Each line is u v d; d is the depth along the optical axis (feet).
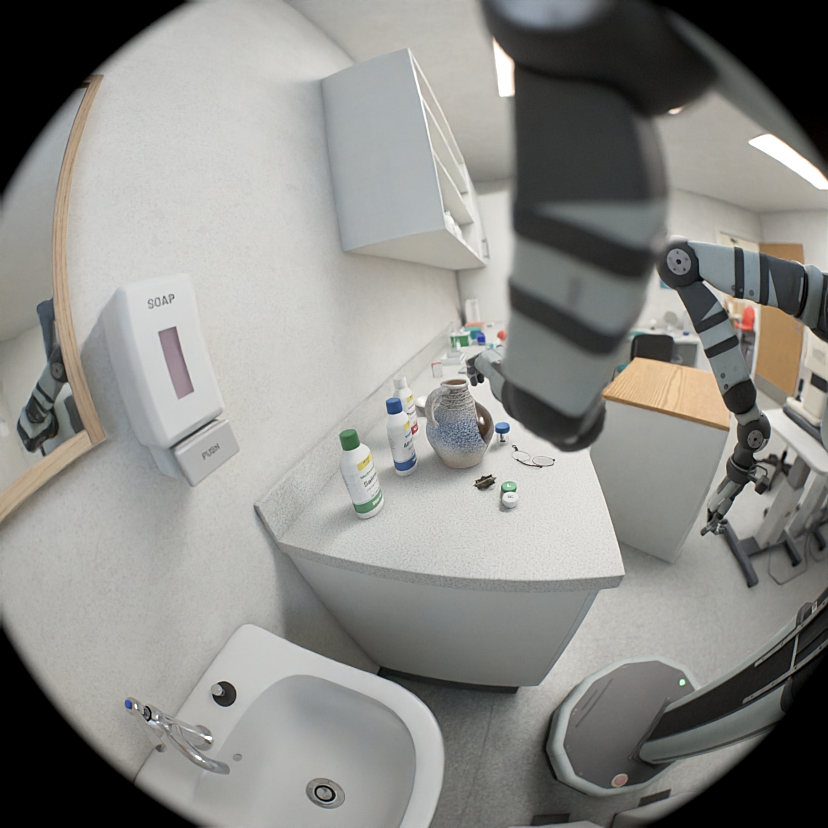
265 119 1.171
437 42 1.686
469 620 1.486
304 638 1.648
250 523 1.430
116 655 0.399
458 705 2.253
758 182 2.395
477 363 1.228
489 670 1.905
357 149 1.934
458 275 8.190
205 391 0.939
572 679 2.216
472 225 5.174
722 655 1.361
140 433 0.786
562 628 1.343
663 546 3.309
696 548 3.187
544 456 2.011
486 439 1.927
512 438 2.322
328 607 1.949
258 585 1.387
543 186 0.262
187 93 0.515
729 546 2.819
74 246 0.399
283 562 1.635
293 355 1.881
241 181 1.198
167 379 0.768
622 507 3.867
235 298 1.359
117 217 0.555
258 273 1.505
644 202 0.190
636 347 6.430
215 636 0.977
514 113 0.206
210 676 0.786
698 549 3.148
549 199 0.270
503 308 8.265
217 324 1.258
